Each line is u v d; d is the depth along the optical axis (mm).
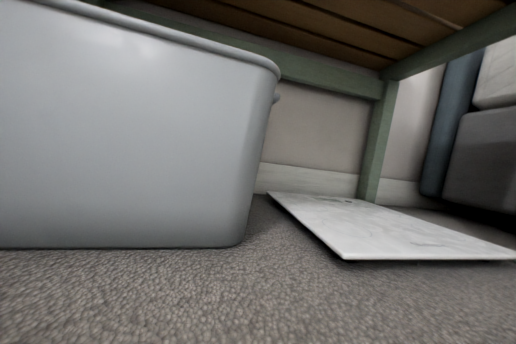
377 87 524
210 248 195
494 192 461
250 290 142
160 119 156
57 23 128
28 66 129
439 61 409
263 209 372
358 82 508
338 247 187
